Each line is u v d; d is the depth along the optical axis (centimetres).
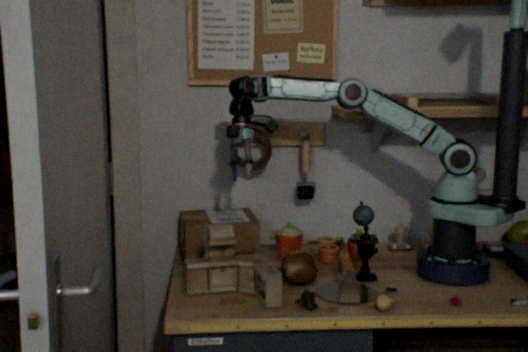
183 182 198.0
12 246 384.7
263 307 152.8
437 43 196.5
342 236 204.5
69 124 131.1
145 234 199.8
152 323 204.7
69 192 129.5
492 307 154.3
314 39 192.5
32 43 102.0
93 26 169.2
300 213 202.3
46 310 109.1
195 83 191.6
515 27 159.4
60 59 123.8
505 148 163.4
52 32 117.3
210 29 189.8
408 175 202.7
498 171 165.3
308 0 190.5
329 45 193.1
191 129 195.4
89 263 153.7
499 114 163.7
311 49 192.8
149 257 201.1
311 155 199.4
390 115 167.8
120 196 195.6
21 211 106.0
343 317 147.8
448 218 167.3
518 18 158.9
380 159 201.2
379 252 193.9
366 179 202.0
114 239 199.4
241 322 146.2
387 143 200.5
